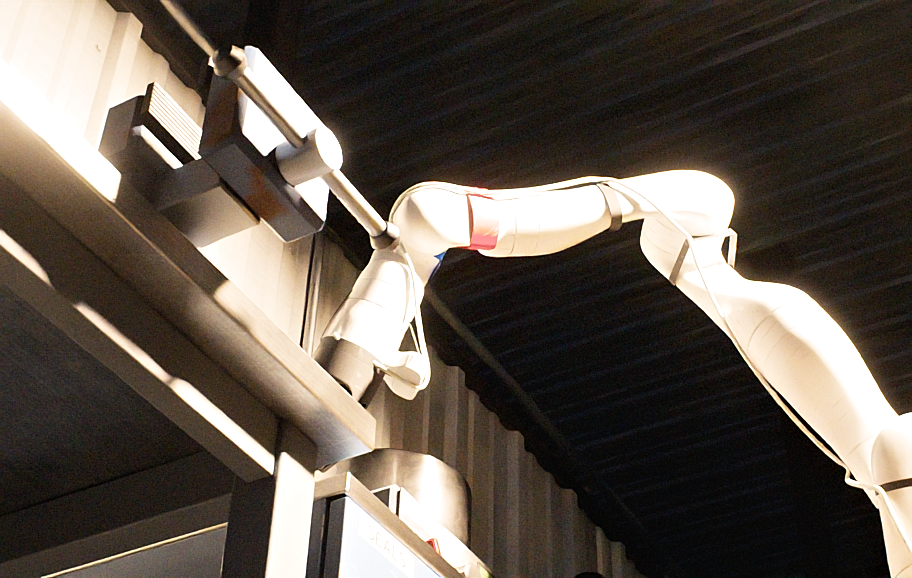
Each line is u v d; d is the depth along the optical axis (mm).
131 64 2290
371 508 1225
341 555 1162
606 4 5400
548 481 3297
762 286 1560
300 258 2605
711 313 1596
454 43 5562
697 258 1593
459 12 5442
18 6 2113
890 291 6589
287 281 2550
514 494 3087
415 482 1594
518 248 1592
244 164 986
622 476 7785
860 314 6717
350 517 1190
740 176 6051
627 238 6368
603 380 7154
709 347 6933
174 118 1070
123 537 1147
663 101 5747
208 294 998
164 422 1114
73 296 934
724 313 1571
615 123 5844
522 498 3099
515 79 5691
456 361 3021
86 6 2255
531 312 6771
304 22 5504
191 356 1029
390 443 2698
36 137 888
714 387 7161
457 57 5588
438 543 1434
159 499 1133
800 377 1483
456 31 5508
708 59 5587
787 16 5411
